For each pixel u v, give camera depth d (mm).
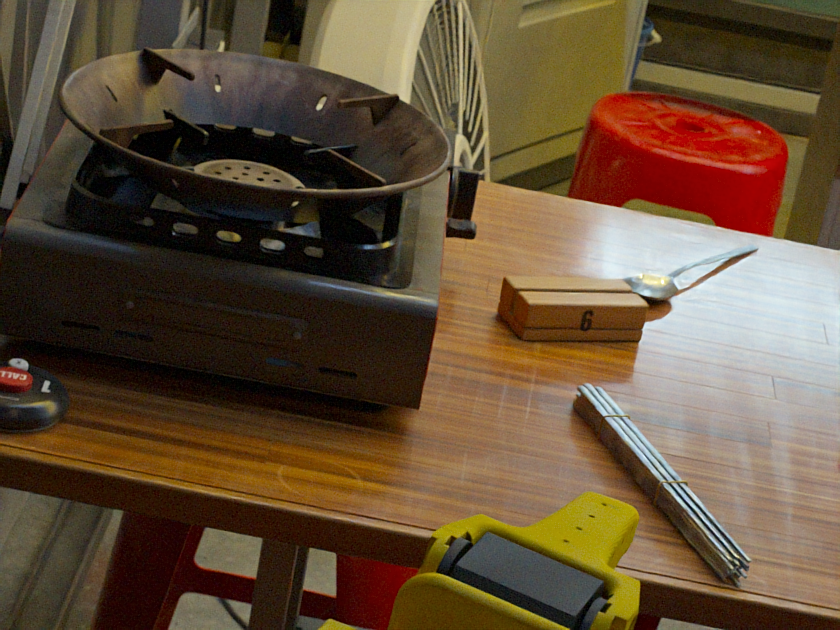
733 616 1353
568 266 1796
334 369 1507
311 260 1462
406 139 1598
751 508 1460
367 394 1470
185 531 2101
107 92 1580
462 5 3031
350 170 1479
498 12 3784
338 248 1460
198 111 1631
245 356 1463
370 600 2113
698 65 4801
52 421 1386
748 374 1661
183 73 1594
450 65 2936
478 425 1501
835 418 1616
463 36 3049
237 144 1662
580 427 1526
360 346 1457
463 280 1729
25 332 1464
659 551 1384
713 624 1356
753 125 3222
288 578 1582
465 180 1747
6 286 1452
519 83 3937
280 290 1445
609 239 1868
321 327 1453
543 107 4046
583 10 4042
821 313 1800
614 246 1855
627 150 3055
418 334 1452
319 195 1431
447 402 1525
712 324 1738
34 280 1449
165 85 1626
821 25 4715
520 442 1489
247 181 1557
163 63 1610
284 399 1485
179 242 1461
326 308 1448
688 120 3182
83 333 1462
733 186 3043
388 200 1623
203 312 1452
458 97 2992
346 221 1489
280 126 1642
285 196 1435
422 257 1516
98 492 1356
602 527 531
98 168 1561
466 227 1709
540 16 3924
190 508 1355
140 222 1505
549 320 1643
